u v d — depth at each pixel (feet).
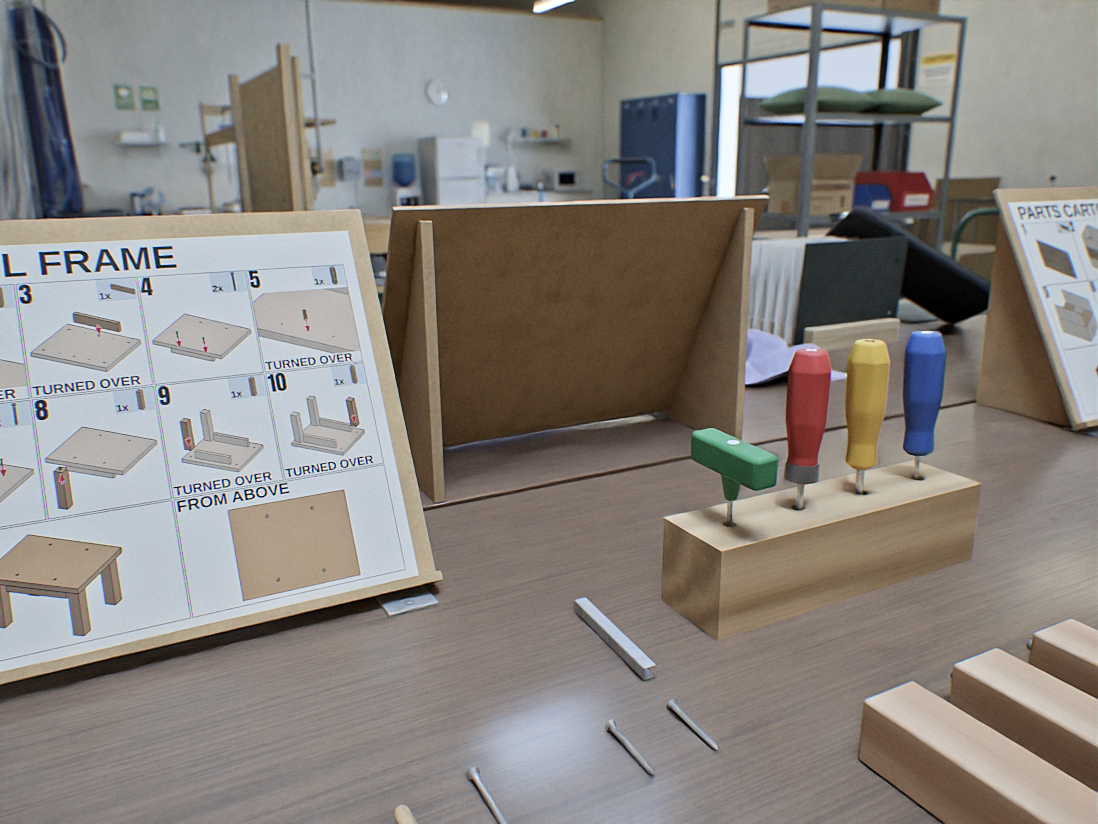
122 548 2.030
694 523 2.153
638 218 3.085
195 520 2.109
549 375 3.443
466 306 3.018
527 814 1.510
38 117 14.165
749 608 2.083
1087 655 1.738
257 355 2.269
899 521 2.272
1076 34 20.256
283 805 1.538
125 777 1.614
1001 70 21.984
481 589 2.320
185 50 30.438
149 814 1.520
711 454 2.097
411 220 2.688
